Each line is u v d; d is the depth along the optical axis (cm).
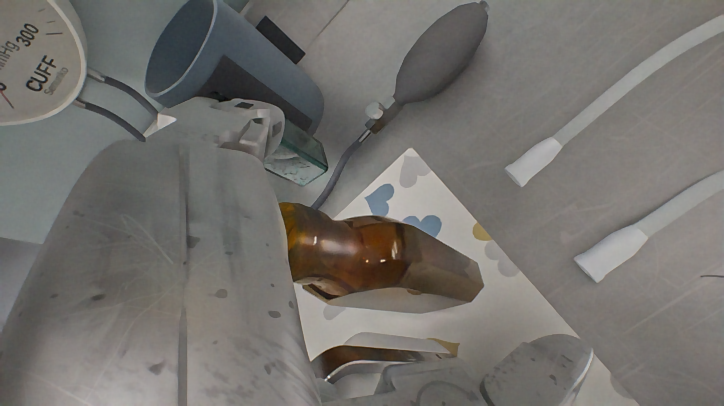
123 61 35.6
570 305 20.1
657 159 19.9
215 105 11.7
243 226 5.5
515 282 21.8
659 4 22.3
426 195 27.1
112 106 38.1
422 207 27.0
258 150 10.3
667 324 17.6
